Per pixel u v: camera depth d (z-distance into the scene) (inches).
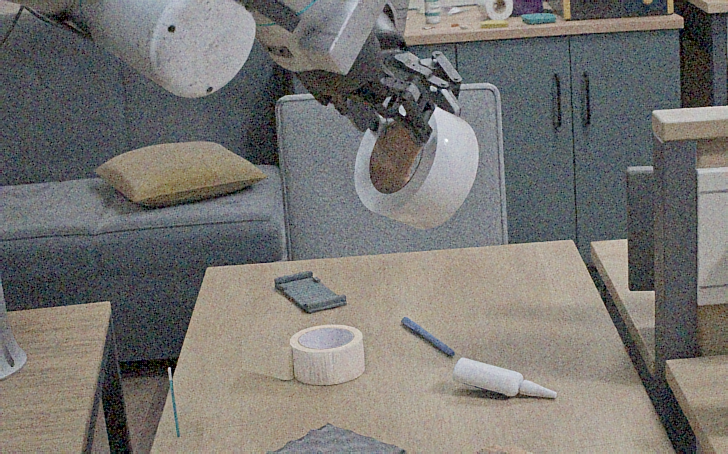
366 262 82.46
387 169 55.59
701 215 59.28
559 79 147.50
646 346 65.76
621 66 148.57
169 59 40.93
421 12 161.28
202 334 72.98
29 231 138.87
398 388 64.37
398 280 78.93
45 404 68.02
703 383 58.24
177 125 161.26
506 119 150.20
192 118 161.11
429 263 81.40
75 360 73.52
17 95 160.19
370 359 68.01
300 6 43.62
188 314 140.44
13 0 41.75
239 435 60.67
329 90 48.08
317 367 65.02
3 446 63.47
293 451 57.48
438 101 56.52
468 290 76.44
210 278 81.78
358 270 81.16
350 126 100.86
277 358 65.95
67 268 138.58
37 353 74.89
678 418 61.06
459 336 70.02
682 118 58.34
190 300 139.99
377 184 54.60
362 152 55.55
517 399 62.12
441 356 67.68
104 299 139.83
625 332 75.02
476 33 146.91
